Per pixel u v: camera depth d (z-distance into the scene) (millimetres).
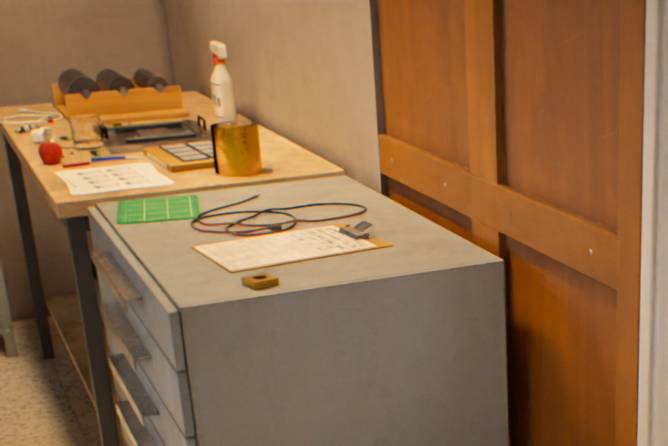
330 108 3264
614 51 1967
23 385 4410
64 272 5119
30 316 5123
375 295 2269
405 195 2934
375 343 2303
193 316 2142
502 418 2475
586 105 2080
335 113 3234
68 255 5102
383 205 2802
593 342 2217
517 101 2309
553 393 2406
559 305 2311
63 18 4789
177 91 4098
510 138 2366
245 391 2229
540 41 2184
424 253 2413
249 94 3989
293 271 2319
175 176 3161
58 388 4374
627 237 2000
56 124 3972
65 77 4118
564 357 2333
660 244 1935
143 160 3371
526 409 2536
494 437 2482
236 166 3130
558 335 2339
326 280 2258
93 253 2664
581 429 2326
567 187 2195
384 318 2293
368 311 2274
